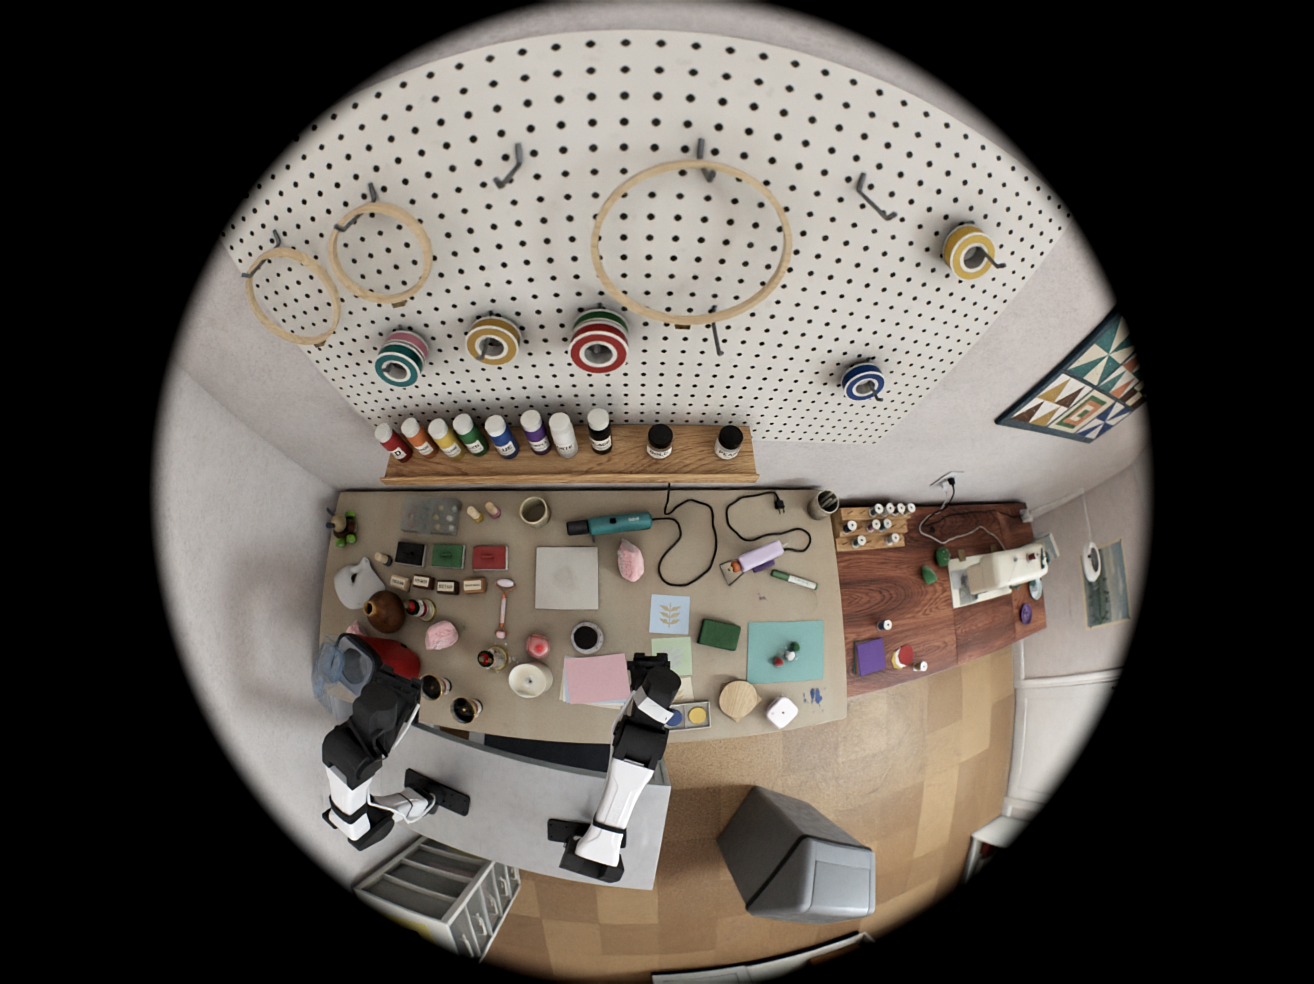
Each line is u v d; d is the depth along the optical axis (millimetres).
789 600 900
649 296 398
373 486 958
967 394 589
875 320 409
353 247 268
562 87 172
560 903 1114
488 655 746
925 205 242
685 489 1036
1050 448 771
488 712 766
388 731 413
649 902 1148
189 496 390
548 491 978
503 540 925
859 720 1549
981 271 268
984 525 1171
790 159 233
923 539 1141
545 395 567
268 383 470
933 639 1010
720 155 237
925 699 1574
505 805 723
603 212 261
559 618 863
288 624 696
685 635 863
